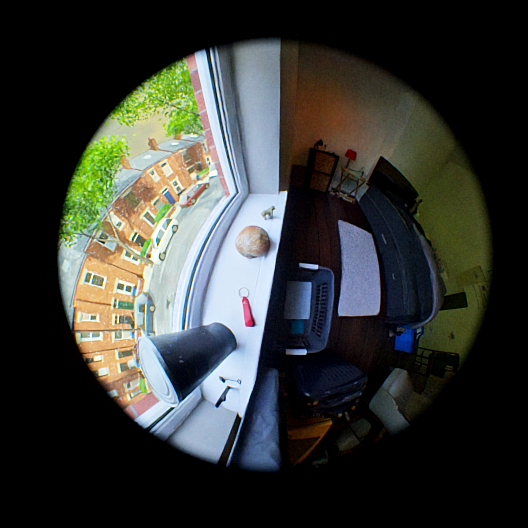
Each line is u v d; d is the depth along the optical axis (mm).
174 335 57
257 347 170
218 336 132
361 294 661
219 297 224
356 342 486
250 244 232
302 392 106
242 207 373
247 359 150
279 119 101
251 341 177
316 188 1362
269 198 398
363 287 698
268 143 192
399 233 500
